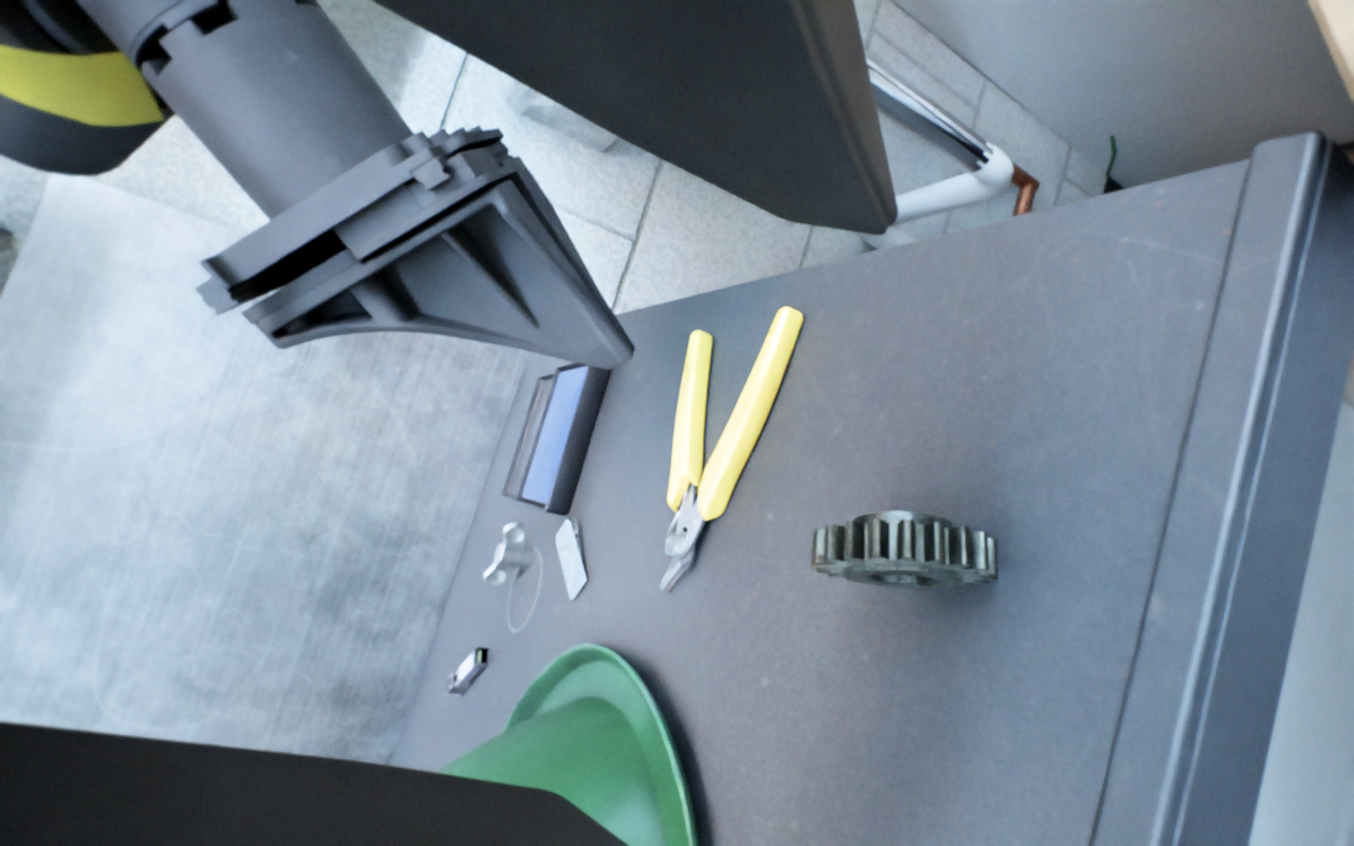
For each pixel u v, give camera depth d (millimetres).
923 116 570
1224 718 128
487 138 226
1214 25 775
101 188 497
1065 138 1042
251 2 191
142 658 525
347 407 583
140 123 227
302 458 569
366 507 594
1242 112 894
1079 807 138
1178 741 123
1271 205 137
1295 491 138
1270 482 132
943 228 936
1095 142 1033
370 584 600
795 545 237
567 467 431
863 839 178
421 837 56
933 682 175
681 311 381
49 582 496
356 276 220
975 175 627
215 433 539
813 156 55
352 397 584
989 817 152
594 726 282
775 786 210
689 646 273
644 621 309
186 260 523
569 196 680
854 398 235
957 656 171
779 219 804
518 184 240
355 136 208
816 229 831
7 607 485
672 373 366
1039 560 161
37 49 200
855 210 62
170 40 187
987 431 184
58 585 498
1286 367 132
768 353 270
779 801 207
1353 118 855
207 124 200
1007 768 152
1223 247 148
